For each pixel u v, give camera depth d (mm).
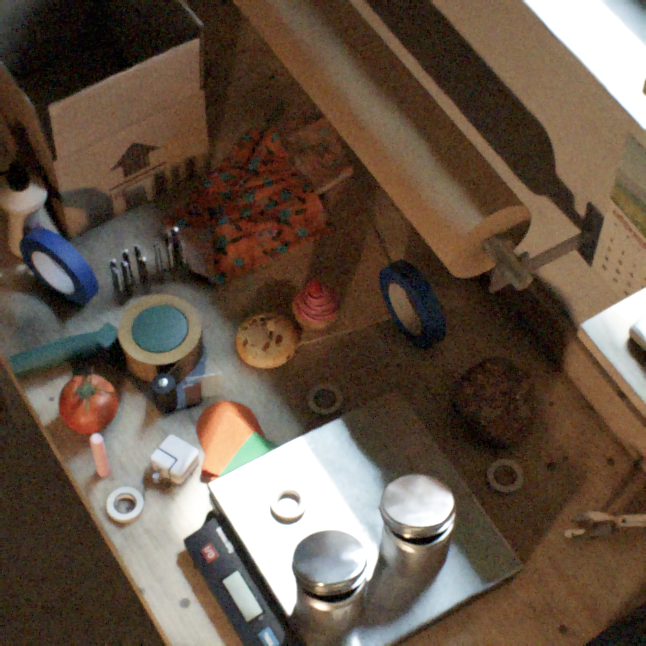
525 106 1866
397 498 1787
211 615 1876
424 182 1820
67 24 2321
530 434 2019
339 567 1729
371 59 1908
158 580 1901
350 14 1959
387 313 2119
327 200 2226
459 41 1944
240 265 2163
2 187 2078
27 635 2803
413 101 1871
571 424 2028
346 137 1922
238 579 1867
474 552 1869
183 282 2149
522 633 1866
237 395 2049
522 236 1861
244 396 2048
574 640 1861
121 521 1942
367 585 1844
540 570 1912
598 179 1788
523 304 2090
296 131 2300
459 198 1794
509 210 1792
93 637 2803
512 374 2017
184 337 2035
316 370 2071
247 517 1893
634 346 1481
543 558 1921
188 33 2061
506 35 1827
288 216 2202
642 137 1603
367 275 2154
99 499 1962
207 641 1858
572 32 1667
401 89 1882
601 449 2007
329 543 1758
